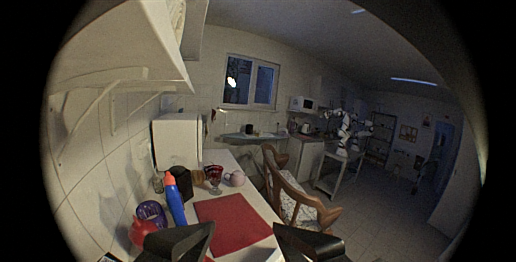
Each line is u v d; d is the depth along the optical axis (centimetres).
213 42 163.0
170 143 67.7
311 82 260.7
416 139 229.6
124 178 30.3
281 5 104.4
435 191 144.2
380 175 282.2
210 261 26.4
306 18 122.0
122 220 21.5
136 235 14.0
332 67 284.1
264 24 152.5
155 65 10.4
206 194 60.7
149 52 6.7
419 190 176.4
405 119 263.5
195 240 6.5
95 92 14.3
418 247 49.6
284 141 253.9
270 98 238.7
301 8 103.8
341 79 314.3
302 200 80.0
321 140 232.6
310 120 291.9
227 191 66.6
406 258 47.7
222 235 38.3
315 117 297.3
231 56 186.3
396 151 263.5
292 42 201.3
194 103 178.0
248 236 39.8
